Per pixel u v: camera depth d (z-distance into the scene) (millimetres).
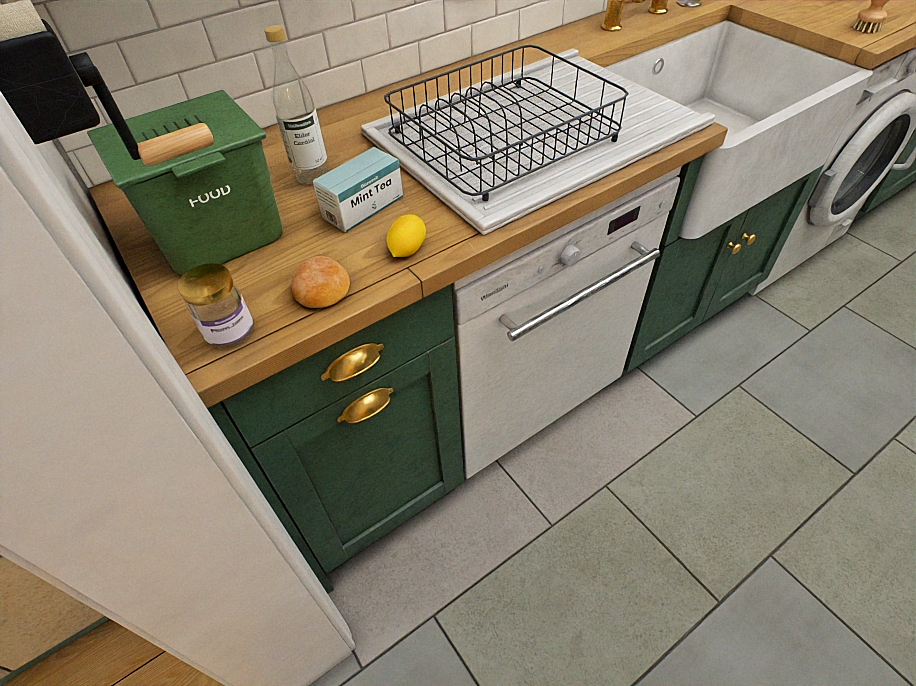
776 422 1775
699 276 1659
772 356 1945
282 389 905
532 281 1142
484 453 1524
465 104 1136
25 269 430
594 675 1344
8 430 502
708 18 1594
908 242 2301
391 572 1514
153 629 824
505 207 994
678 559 1514
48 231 429
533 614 1435
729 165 1256
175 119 878
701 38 1615
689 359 1948
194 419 631
